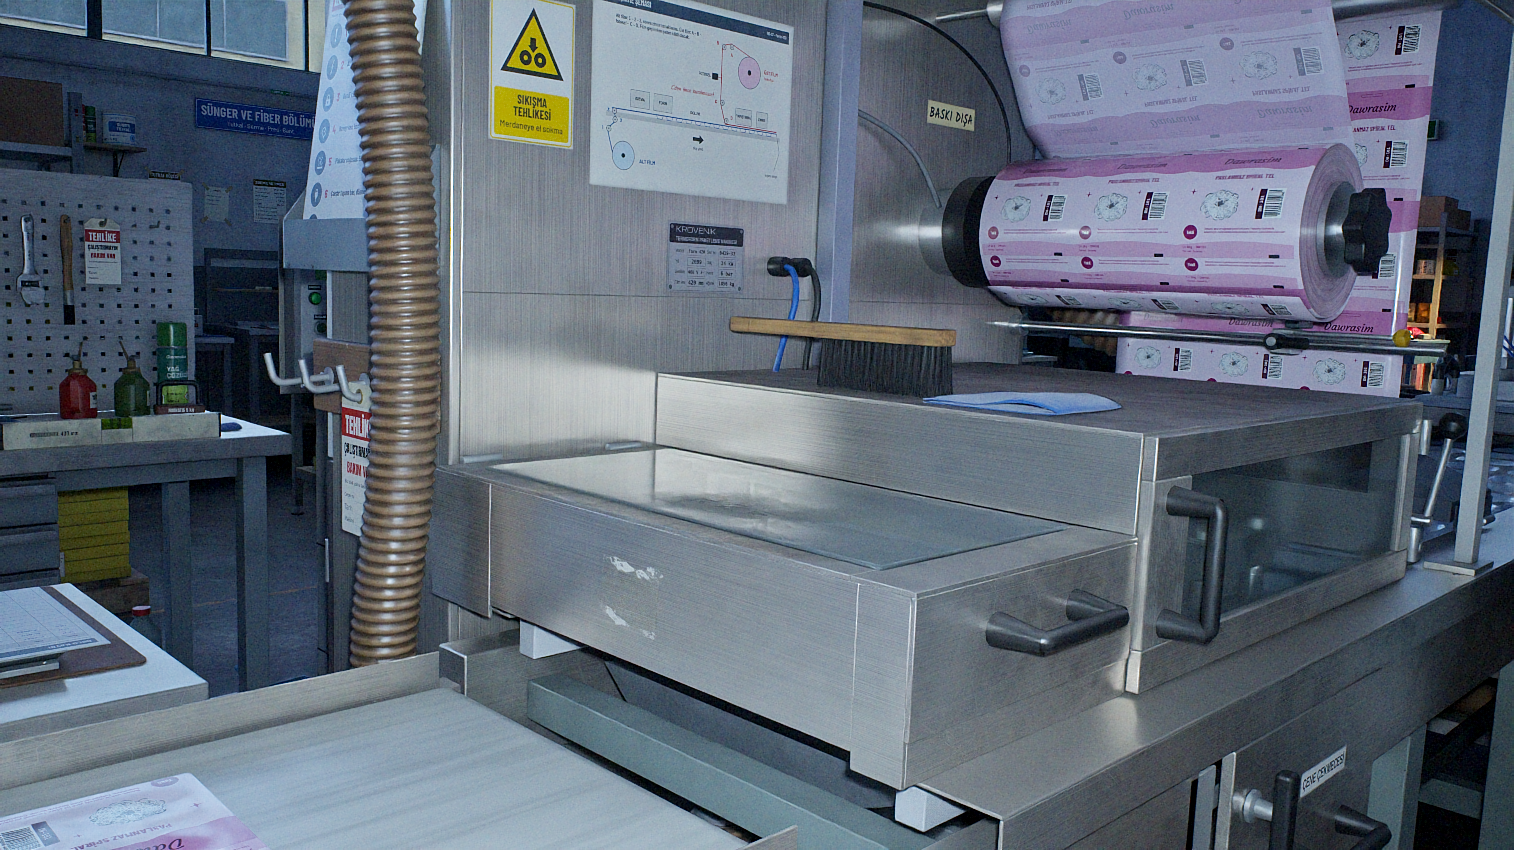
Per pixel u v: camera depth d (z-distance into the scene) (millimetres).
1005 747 822
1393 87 1493
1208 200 1300
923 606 731
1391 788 1352
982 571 787
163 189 2843
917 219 1621
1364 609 1231
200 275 7288
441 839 768
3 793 810
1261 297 1286
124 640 1123
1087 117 1483
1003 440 1004
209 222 7289
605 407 1284
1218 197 1293
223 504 6027
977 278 1590
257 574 2572
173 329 2817
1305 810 1082
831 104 1454
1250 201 1267
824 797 929
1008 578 795
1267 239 1253
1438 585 1350
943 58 1620
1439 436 2978
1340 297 1333
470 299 1154
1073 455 956
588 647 1223
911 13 1563
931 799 799
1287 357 1608
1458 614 1359
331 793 829
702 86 1327
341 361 1274
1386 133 1503
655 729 1056
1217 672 1005
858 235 1540
